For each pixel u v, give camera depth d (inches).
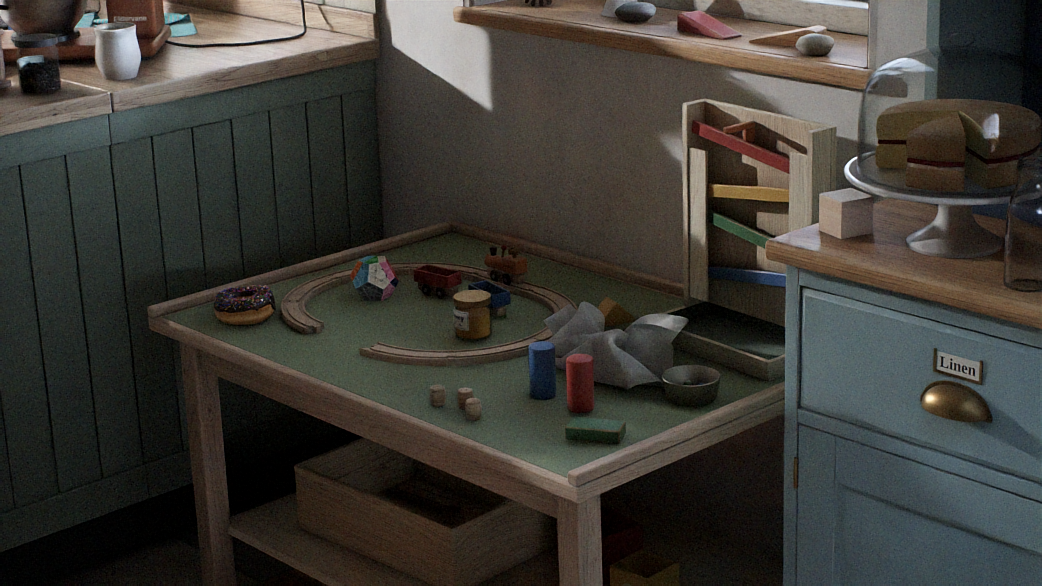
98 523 142.21
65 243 132.66
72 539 140.93
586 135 132.70
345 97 146.87
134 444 140.21
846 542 99.36
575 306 125.58
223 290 127.30
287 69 141.42
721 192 117.84
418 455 112.11
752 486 129.02
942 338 91.12
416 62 144.55
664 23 129.22
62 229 132.26
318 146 146.07
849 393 96.30
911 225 98.49
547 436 105.96
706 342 116.20
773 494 127.74
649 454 102.74
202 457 130.22
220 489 131.68
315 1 151.31
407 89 146.17
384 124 149.37
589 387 108.62
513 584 122.62
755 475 128.56
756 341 118.44
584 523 102.37
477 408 108.29
